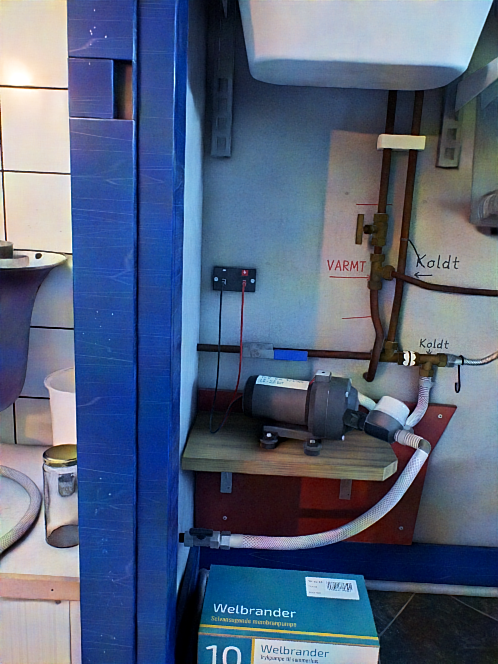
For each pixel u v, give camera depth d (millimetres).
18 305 949
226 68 960
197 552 1100
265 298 1044
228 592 907
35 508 904
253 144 986
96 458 683
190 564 1036
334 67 745
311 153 986
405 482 792
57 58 1013
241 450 908
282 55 713
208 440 940
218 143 987
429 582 1146
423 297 1035
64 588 758
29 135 1043
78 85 591
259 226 1016
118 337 649
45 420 1165
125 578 717
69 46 583
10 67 1018
